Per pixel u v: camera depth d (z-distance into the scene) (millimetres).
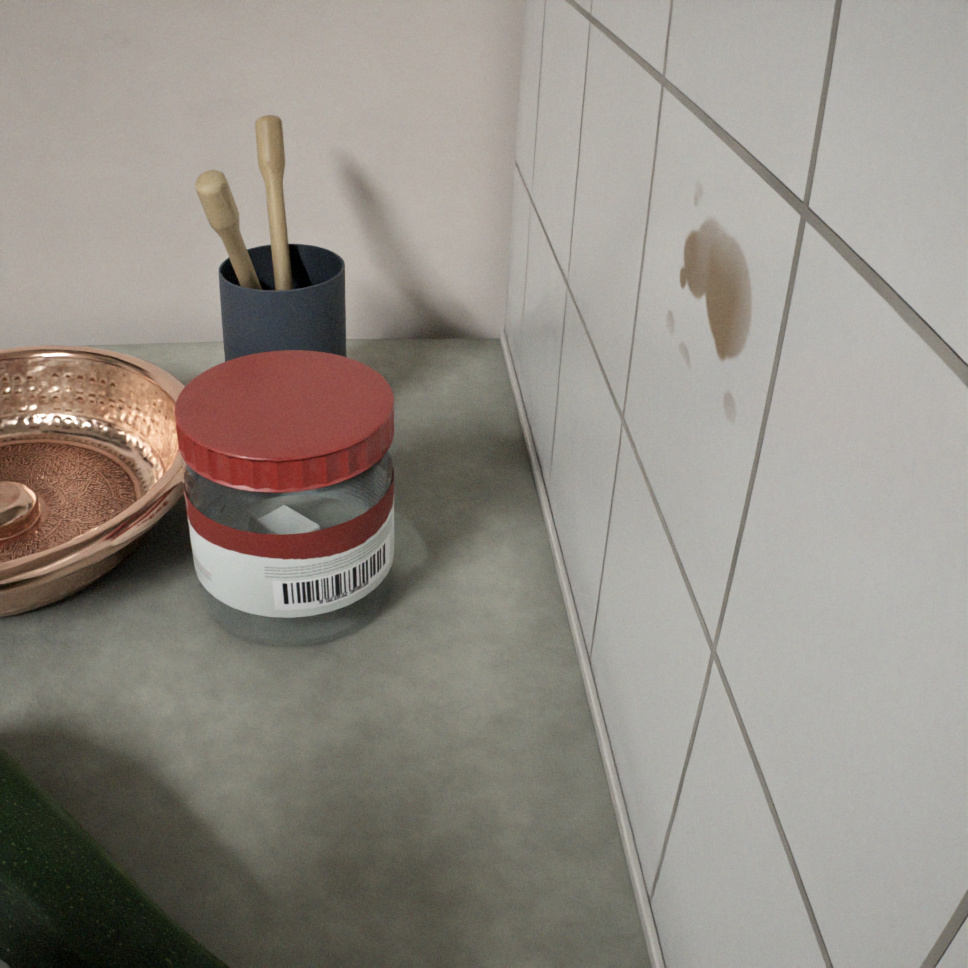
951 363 140
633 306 320
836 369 179
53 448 503
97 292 601
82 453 501
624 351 334
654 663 304
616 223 339
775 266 205
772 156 203
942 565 144
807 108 185
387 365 594
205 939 291
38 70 523
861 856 168
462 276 626
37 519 454
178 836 322
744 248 222
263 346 480
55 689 371
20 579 365
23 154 548
